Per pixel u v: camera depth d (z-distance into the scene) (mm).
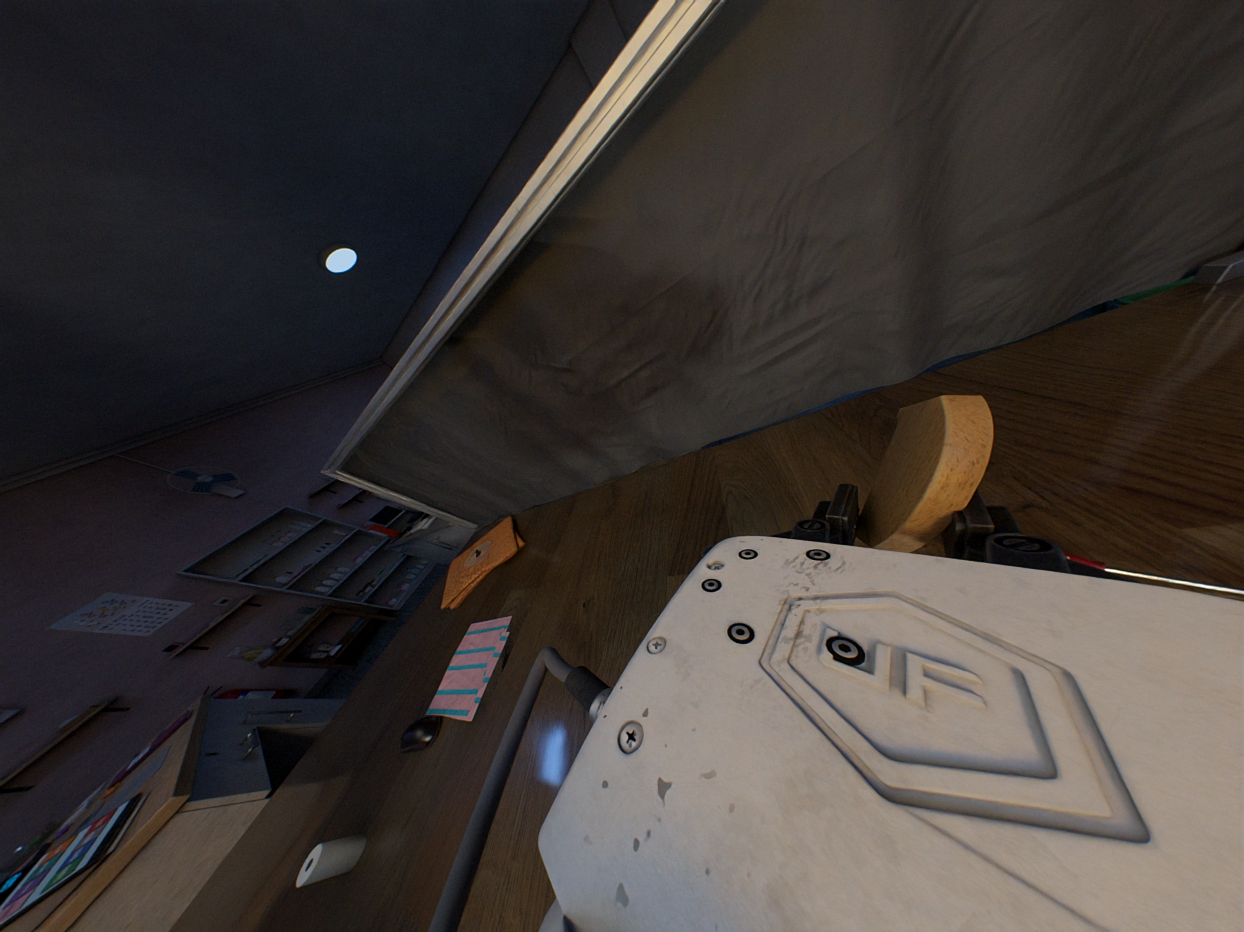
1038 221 317
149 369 1831
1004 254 345
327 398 3409
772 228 349
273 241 1645
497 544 909
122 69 884
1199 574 197
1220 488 219
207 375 2200
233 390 2557
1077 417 305
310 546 2801
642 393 577
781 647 54
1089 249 338
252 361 2394
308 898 395
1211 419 248
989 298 385
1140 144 275
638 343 493
